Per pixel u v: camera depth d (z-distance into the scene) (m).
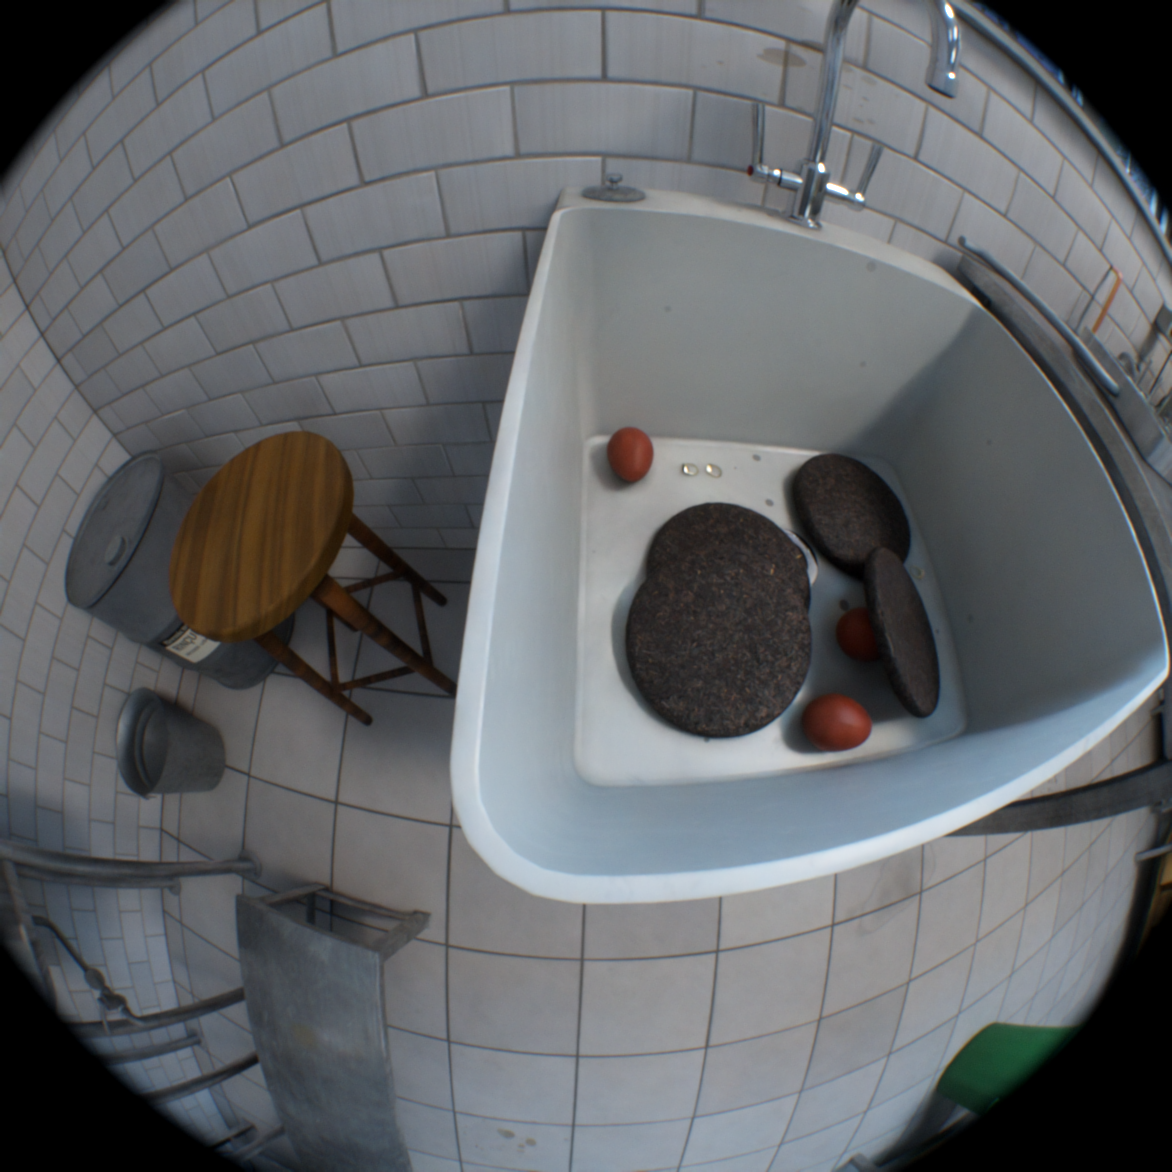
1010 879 0.536
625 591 0.466
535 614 0.197
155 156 0.172
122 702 0.673
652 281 0.383
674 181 0.361
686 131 0.300
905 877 0.650
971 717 0.352
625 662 0.427
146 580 0.539
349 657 0.990
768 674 0.379
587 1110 0.392
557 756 0.268
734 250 0.340
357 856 0.749
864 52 0.130
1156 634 0.096
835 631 0.434
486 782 0.107
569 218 0.320
